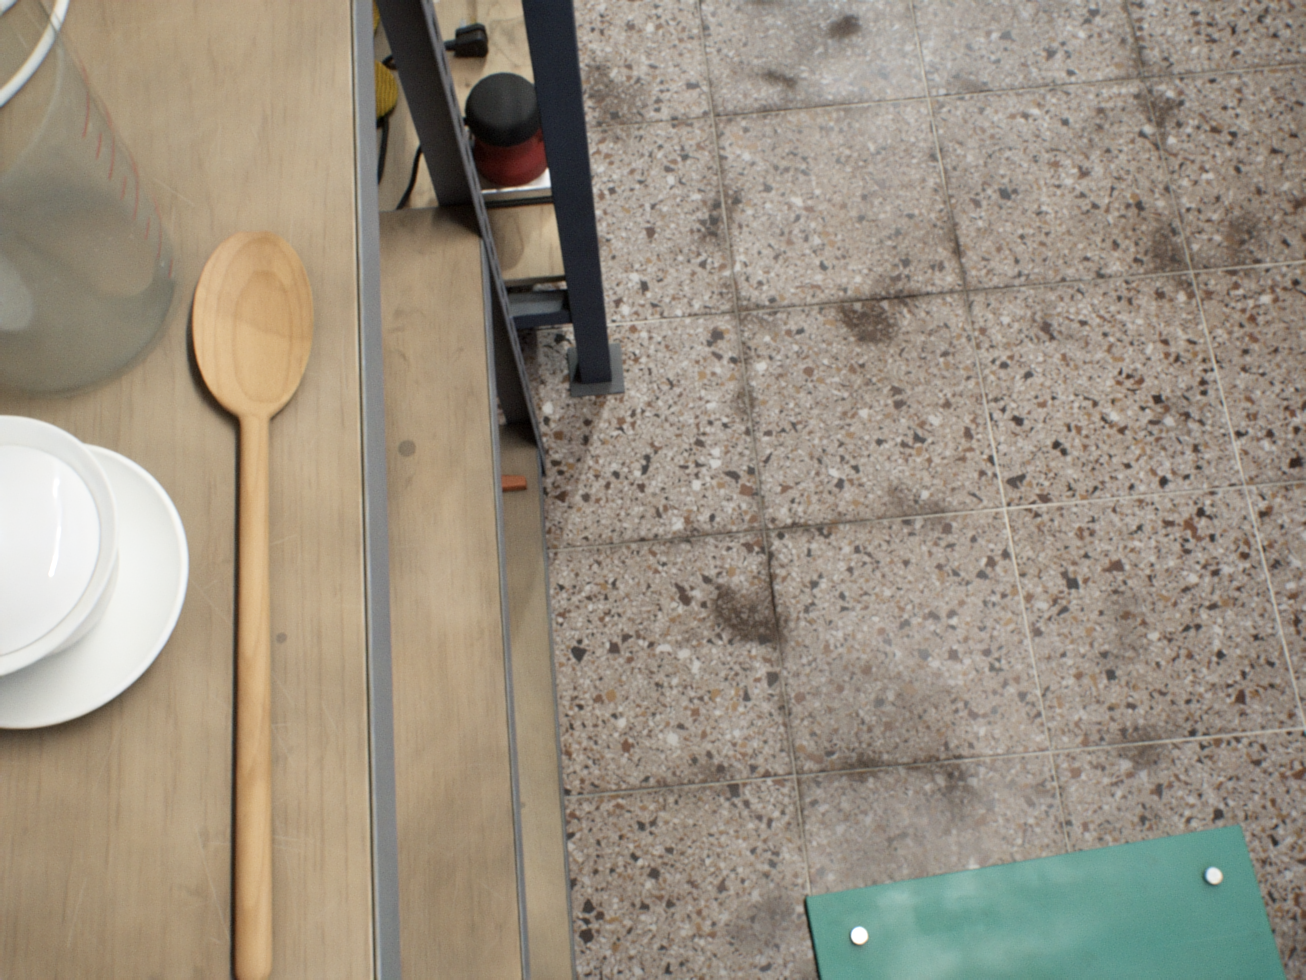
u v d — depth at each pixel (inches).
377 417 22.81
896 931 59.50
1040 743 62.48
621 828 61.67
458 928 37.91
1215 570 64.95
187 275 22.64
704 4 76.22
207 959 19.11
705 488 66.89
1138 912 59.52
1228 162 72.17
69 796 19.89
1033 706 63.04
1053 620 64.34
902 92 74.05
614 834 61.59
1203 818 61.23
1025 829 61.25
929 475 66.84
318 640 20.57
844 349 69.15
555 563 65.81
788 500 66.59
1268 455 66.77
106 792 19.90
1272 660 63.48
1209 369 68.33
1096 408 67.79
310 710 20.22
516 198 61.71
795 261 70.84
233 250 22.32
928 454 67.20
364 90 24.52
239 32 24.21
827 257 70.87
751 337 69.48
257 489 20.86
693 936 60.09
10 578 17.89
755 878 60.83
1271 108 73.19
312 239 22.81
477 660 40.38
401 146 63.44
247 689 19.86
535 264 61.26
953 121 73.38
